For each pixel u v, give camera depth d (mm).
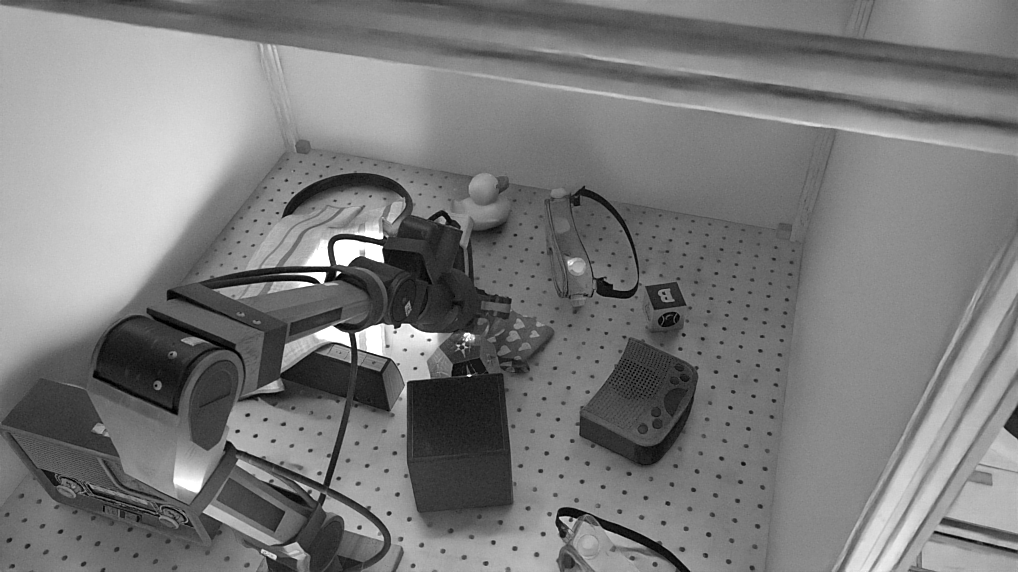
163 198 1171
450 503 962
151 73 1099
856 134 896
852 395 611
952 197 443
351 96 1352
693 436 1037
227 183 1310
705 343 1136
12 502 1004
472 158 1367
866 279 652
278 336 625
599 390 1020
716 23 262
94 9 312
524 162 1340
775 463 1007
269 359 623
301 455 1036
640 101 1198
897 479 361
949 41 529
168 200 1182
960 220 418
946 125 245
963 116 246
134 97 1077
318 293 726
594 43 260
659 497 981
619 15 267
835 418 663
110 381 573
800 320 1075
